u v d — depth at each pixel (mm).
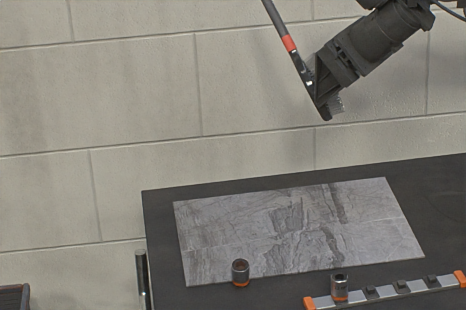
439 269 1549
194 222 1684
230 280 1547
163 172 1906
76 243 1963
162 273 1577
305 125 1886
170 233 1667
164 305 1511
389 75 1853
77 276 2001
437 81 1869
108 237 1964
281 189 1754
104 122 1843
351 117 1888
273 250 1606
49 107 1818
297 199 1725
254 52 1805
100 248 1974
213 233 1654
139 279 1767
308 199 1724
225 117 1862
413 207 1693
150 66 1799
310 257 1586
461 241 1606
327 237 1628
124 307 2048
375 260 1570
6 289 1863
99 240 1965
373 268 1560
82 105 1822
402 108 1889
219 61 1807
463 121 1915
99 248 1974
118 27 1757
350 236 1627
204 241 1637
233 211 1705
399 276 1540
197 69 1810
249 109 1859
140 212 1943
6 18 1730
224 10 1761
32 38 1752
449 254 1579
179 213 1708
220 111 1855
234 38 1788
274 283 1541
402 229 1636
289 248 1608
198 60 1802
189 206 1725
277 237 1635
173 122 1857
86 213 1933
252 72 1823
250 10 1766
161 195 1765
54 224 1938
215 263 1585
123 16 1748
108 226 1952
